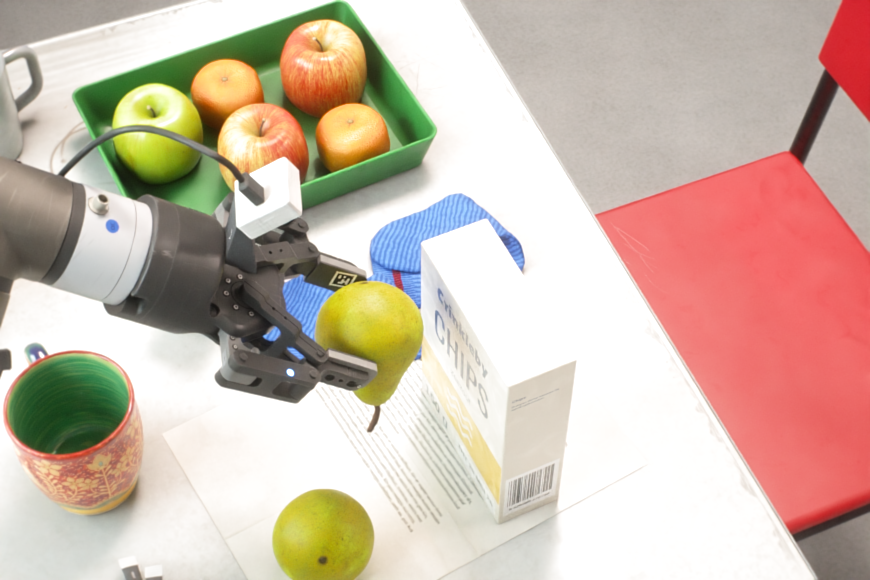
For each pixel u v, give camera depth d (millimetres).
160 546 1105
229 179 1271
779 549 1108
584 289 1247
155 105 1281
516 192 1309
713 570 1097
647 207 1681
